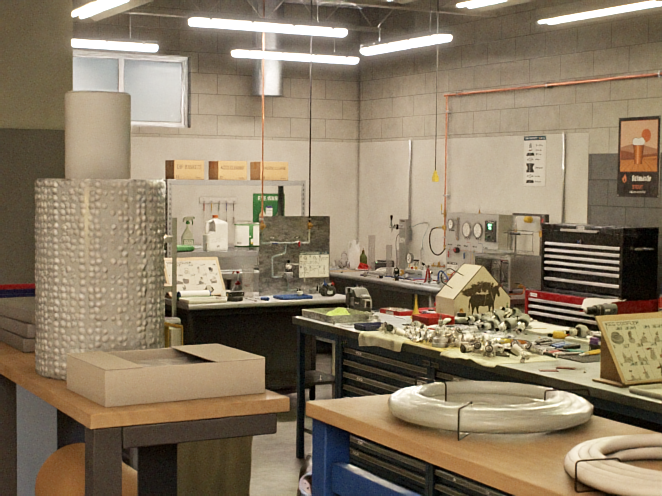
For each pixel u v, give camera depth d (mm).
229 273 11549
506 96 10545
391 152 12249
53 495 1988
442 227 11323
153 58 11822
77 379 1723
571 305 8796
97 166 1997
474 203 10990
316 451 1681
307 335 9894
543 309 9121
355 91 12781
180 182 9363
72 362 1741
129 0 7733
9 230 4370
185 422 1640
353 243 12475
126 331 1840
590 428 1519
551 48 9993
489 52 10753
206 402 1669
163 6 11727
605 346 5401
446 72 11357
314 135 12579
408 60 11941
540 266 9898
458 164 11204
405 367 6705
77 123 1998
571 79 9777
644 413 5041
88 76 11535
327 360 12142
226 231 9653
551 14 8287
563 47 9858
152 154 11751
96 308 1821
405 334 6702
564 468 1306
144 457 1749
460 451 1383
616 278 8567
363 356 7113
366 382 7090
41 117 5009
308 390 10406
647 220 9039
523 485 1252
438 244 11522
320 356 12411
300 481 2307
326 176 12668
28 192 4396
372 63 12557
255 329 9669
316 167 12607
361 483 1591
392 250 12265
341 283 12822
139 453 1745
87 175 1998
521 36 10343
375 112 12521
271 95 11846
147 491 1754
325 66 12597
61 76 5039
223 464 4654
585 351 6222
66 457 2047
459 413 1435
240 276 11605
